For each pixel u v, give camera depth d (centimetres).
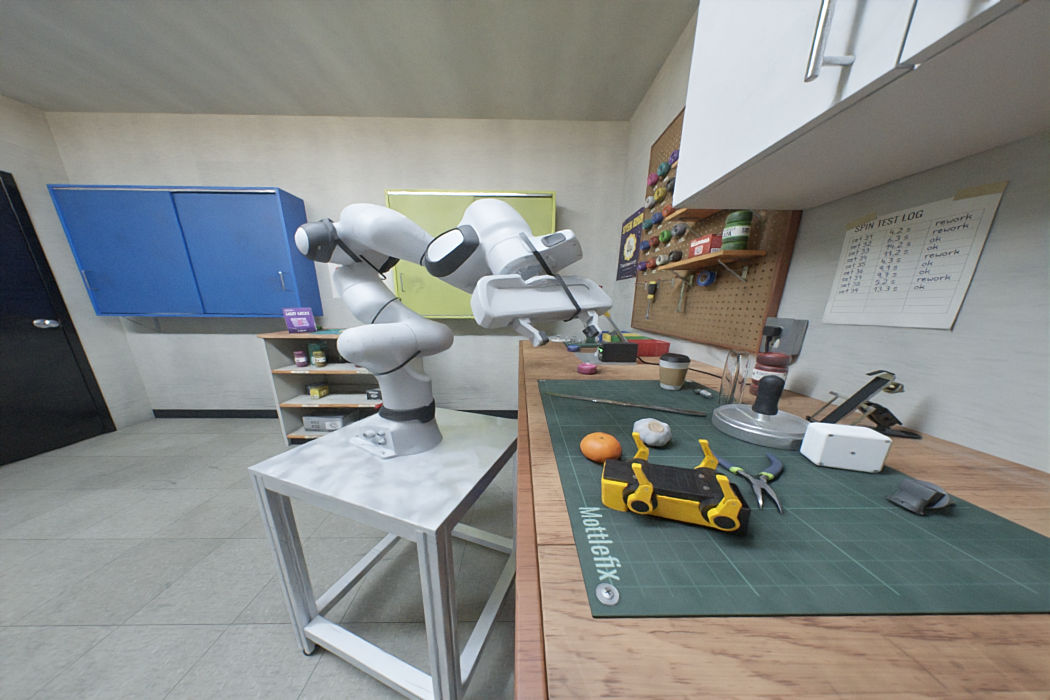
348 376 216.0
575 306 37.4
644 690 15.3
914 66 26.7
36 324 167.2
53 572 96.2
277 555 65.6
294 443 183.5
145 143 175.1
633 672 16.0
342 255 63.6
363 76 142.1
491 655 74.3
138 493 136.0
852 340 57.0
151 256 174.9
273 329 206.6
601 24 114.8
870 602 19.7
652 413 53.6
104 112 170.6
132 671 70.6
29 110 165.0
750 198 59.2
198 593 89.6
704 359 102.5
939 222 45.2
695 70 57.0
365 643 67.7
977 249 41.4
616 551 23.6
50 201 172.7
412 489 53.2
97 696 66.1
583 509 28.4
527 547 24.3
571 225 190.8
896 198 50.5
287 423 180.1
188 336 207.1
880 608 19.3
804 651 17.1
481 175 182.2
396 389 62.1
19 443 162.2
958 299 43.1
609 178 183.6
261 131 174.3
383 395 64.2
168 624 80.9
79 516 121.2
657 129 139.1
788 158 43.0
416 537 45.6
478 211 42.1
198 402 220.9
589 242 193.7
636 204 163.5
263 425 211.9
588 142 178.1
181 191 166.9
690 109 58.6
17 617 82.4
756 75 42.2
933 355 45.9
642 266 142.5
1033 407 36.9
